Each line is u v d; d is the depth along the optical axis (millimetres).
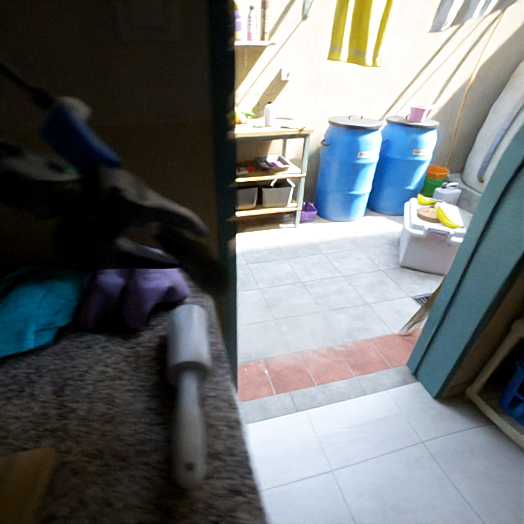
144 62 450
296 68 2467
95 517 278
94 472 308
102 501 288
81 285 536
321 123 2767
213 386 392
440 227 1985
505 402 1247
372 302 1912
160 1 406
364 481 1102
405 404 1352
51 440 334
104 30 420
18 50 415
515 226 943
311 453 1188
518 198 928
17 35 409
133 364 419
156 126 504
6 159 149
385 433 1247
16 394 379
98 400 375
